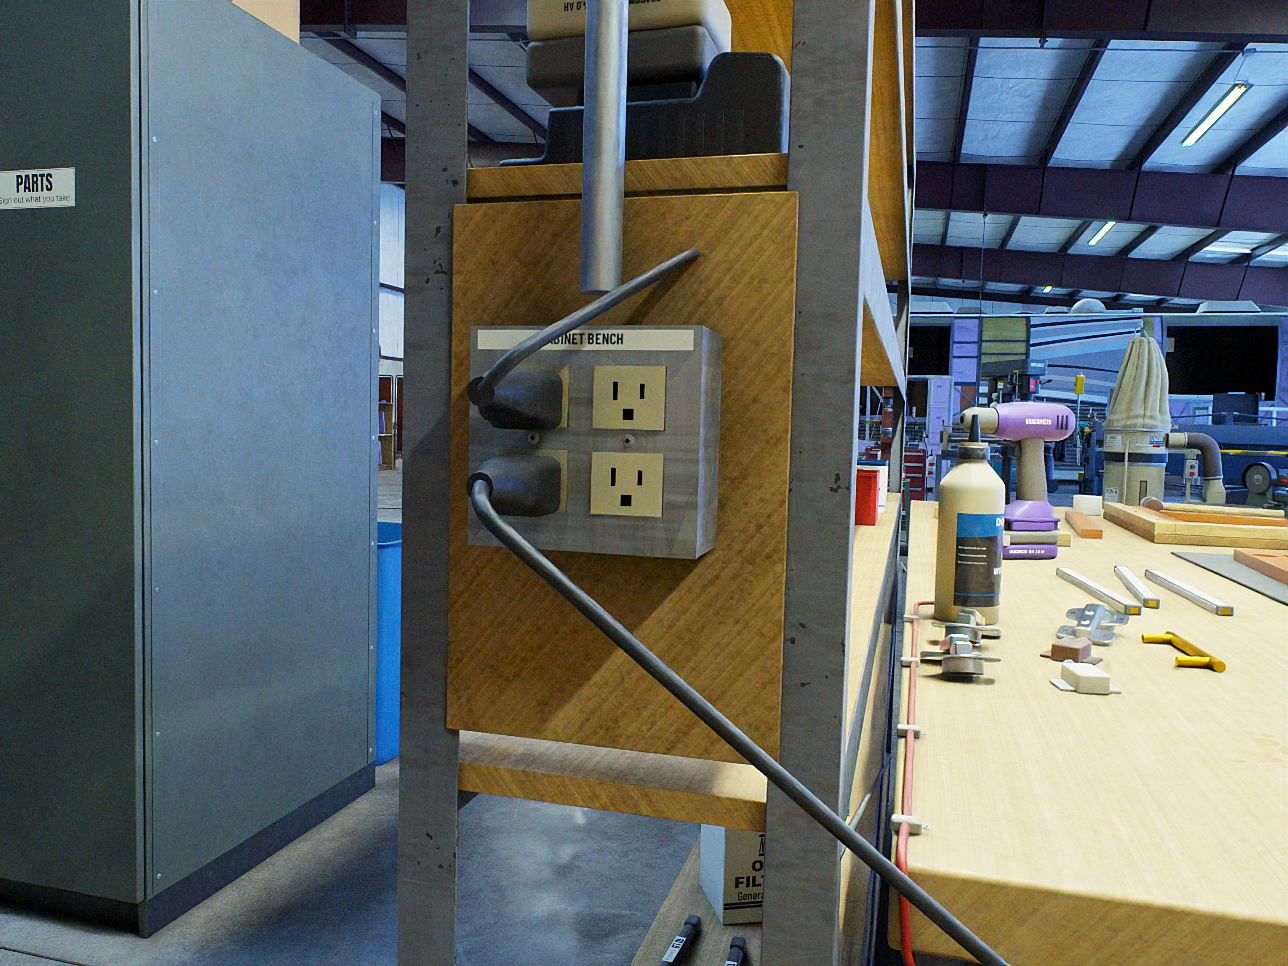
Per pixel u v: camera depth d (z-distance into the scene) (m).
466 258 0.507
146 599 1.947
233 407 2.172
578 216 0.489
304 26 10.772
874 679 2.179
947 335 22.219
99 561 1.939
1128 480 8.068
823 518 0.466
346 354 2.593
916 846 0.485
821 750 0.472
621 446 0.440
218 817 2.180
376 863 2.347
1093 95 12.803
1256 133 13.643
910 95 2.149
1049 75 12.271
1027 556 1.561
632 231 0.482
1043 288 27.861
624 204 0.482
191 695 2.082
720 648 0.481
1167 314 19.113
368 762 2.781
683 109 0.538
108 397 1.912
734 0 0.952
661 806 0.500
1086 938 0.444
